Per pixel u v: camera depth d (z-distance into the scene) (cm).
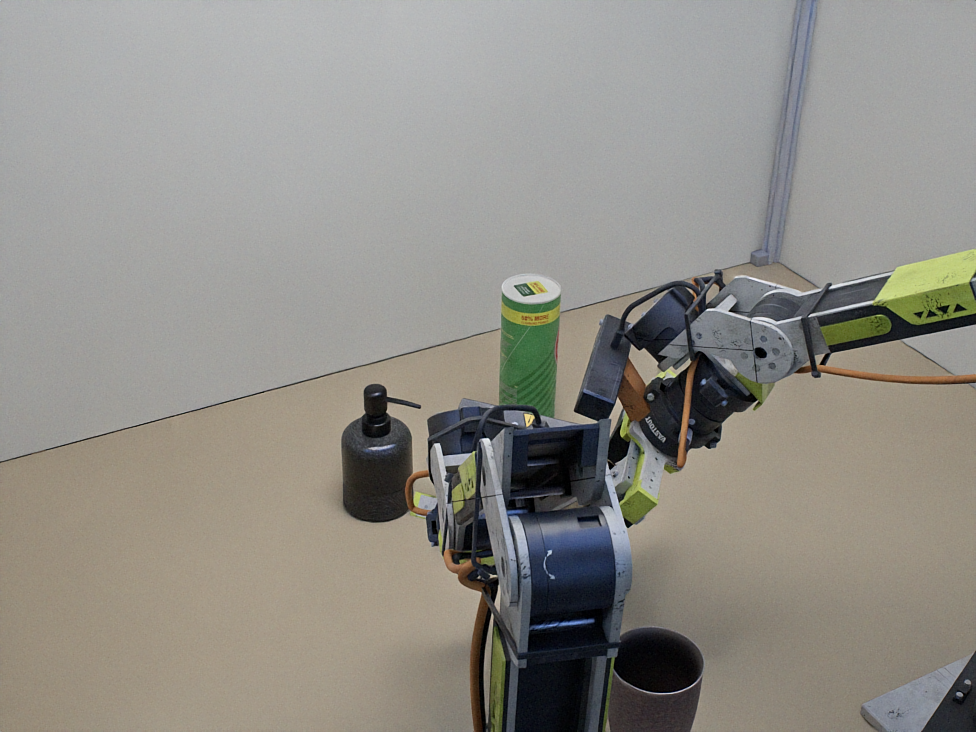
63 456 152.5
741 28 174.1
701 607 133.3
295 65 146.0
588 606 74.7
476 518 79.4
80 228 142.8
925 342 173.8
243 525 142.7
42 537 140.4
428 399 163.7
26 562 137.0
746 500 148.0
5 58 130.7
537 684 85.0
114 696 121.8
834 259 185.2
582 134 169.6
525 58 160.0
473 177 164.5
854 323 104.0
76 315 147.3
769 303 111.0
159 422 158.5
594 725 83.6
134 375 154.5
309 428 158.0
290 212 154.3
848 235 181.6
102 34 134.2
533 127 165.4
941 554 140.8
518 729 87.4
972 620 132.4
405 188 160.5
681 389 116.4
